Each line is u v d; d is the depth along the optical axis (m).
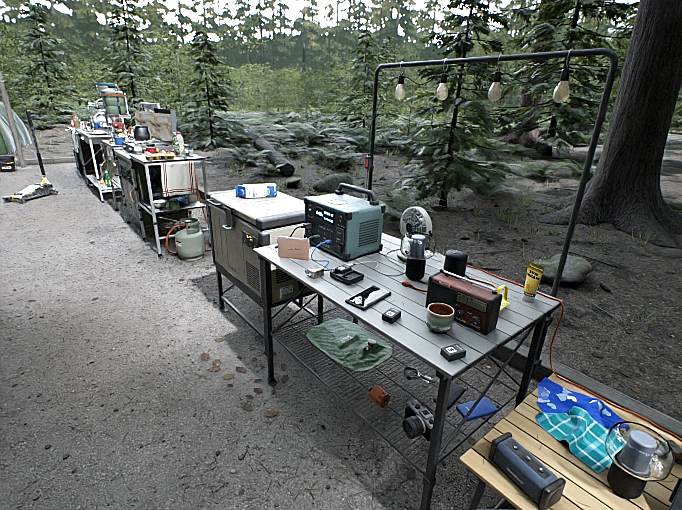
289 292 2.075
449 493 1.412
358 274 1.438
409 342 1.064
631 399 1.755
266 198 2.247
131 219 4.403
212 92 9.968
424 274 1.495
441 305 1.142
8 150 8.336
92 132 4.952
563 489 0.899
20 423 1.650
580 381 1.861
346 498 1.382
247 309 2.601
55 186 5.831
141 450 1.543
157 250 3.544
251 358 2.111
